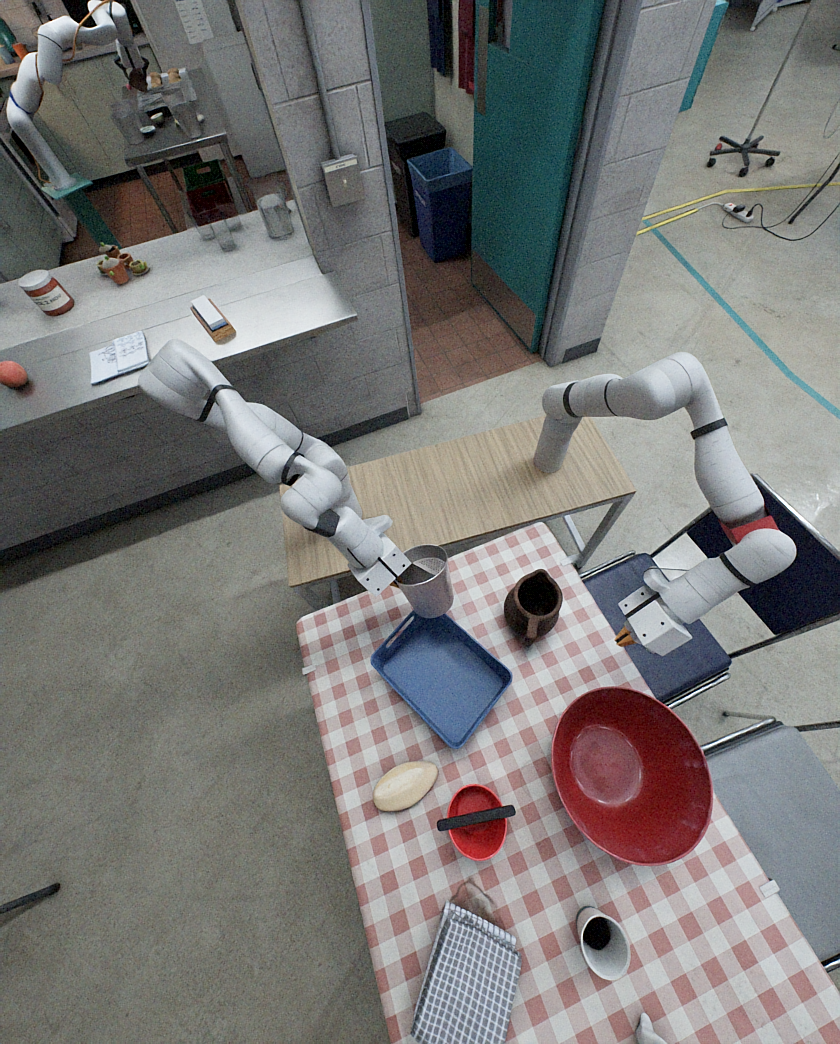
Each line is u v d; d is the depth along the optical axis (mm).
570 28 1451
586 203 1745
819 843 1005
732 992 712
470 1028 672
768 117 3810
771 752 1102
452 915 753
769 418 2178
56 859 1506
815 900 958
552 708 948
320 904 1381
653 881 790
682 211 3186
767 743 1112
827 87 4004
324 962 1312
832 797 1045
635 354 2489
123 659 1847
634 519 1963
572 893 792
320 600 1438
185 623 1905
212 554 2070
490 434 1446
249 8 1000
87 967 1355
